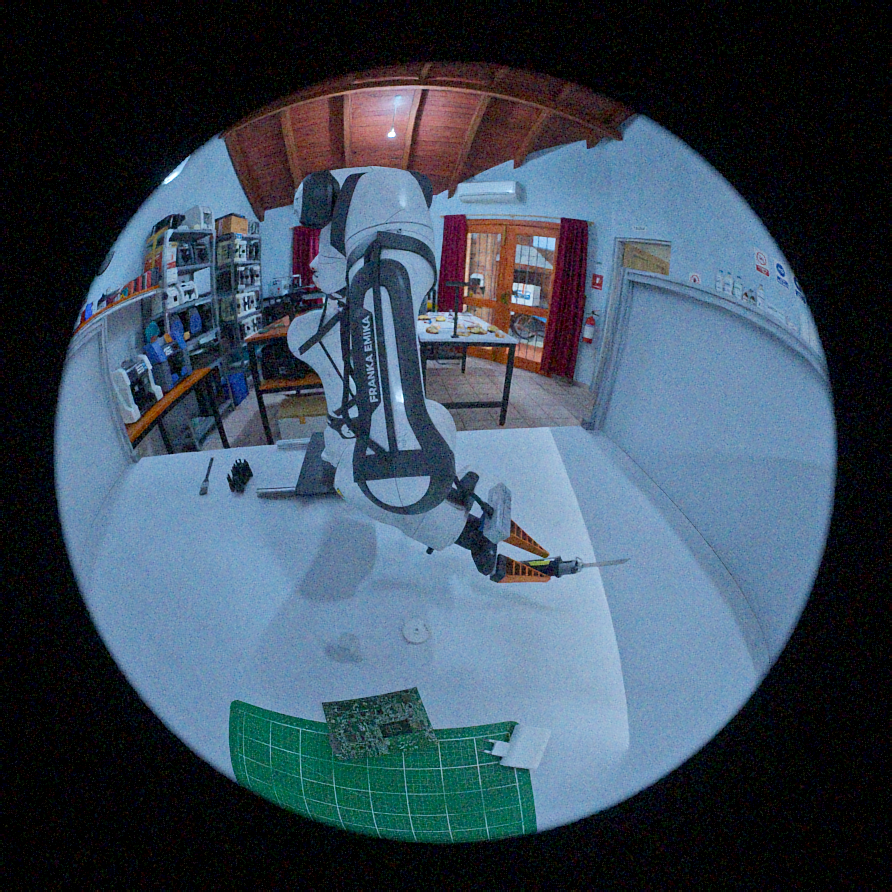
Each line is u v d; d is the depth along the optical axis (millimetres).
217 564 487
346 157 2250
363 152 2321
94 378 442
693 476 644
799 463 280
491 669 386
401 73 803
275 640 386
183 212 1239
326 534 603
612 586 509
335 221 273
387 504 283
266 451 845
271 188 2512
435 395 3165
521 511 695
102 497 512
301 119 1328
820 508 177
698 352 578
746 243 859
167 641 297
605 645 403
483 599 499
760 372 385
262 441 2292
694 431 633
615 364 921
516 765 226
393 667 383
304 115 1265
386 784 206
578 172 2271
